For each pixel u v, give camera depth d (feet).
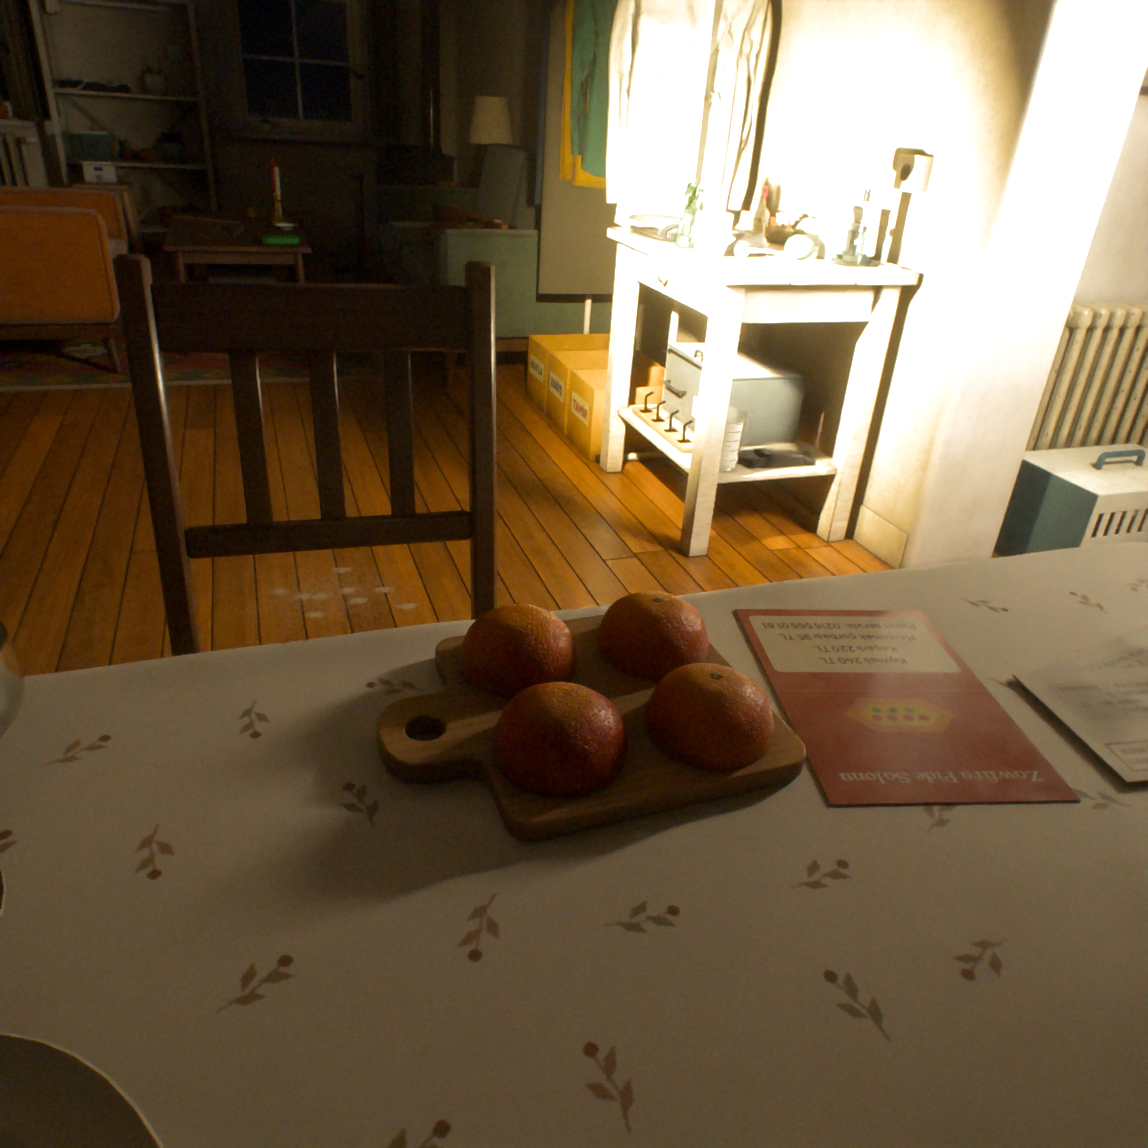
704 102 8.812
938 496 7.615
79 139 19.173
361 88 20.662
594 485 9.344
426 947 1.272
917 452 7.625
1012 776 1.690
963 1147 1.070
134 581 6.975
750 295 7.045
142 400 2.992
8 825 1.424
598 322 12.283
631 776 1.555
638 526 8.501
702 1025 1.191
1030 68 6.166
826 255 7.613
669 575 7.649
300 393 11.465
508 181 14.441
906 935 1.346
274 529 3.288
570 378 10.261
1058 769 1.725
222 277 12.251
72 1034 1.123
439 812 1.512
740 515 8.893
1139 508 7.616
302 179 20.948
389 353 3.205
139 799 1.493
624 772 1.563
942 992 1.261
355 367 12.645
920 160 7.063
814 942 1.323
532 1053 1.141
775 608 2.213
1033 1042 1.200
